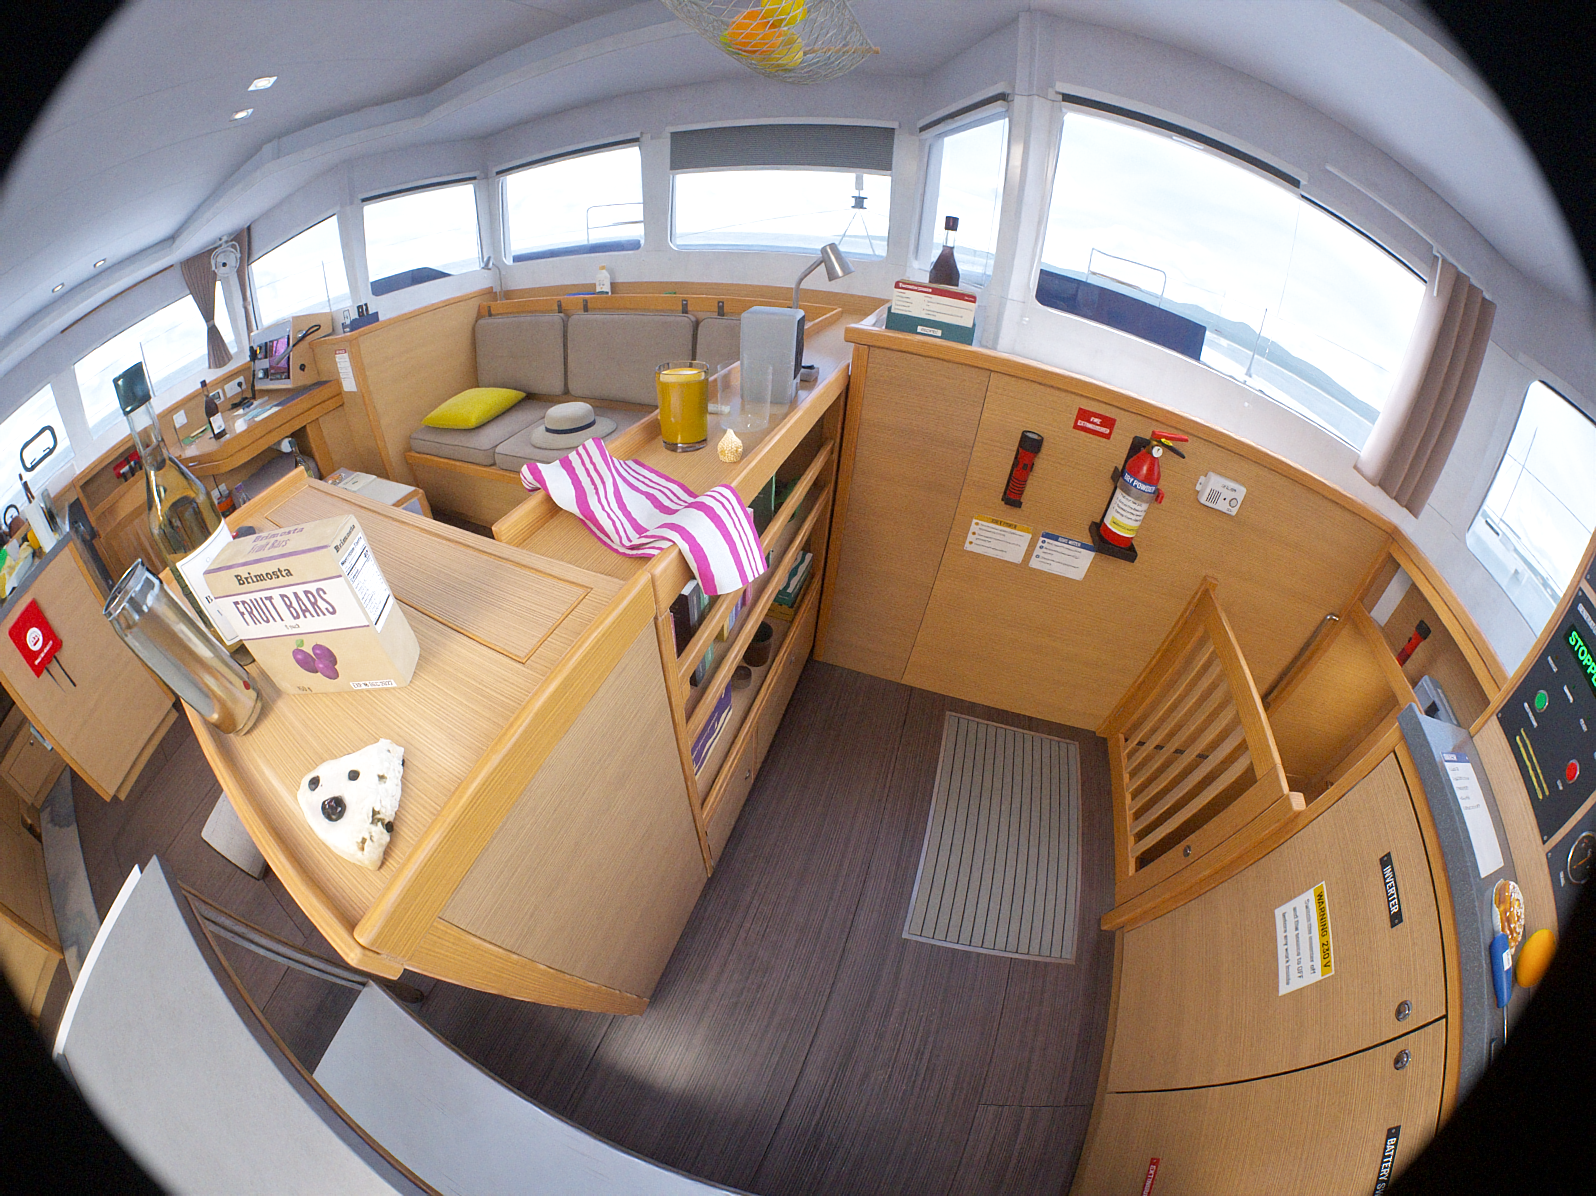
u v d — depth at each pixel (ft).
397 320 5.365
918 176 4.288
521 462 5.613
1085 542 3.351
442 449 6.045
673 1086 2.034
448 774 0.861
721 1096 2.005
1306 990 0.760
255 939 1.014
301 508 1.676
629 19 2.711
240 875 2.242
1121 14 1.177
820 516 3.958
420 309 5.676
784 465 3.859
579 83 3.716
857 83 3.797
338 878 0.615
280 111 1.873
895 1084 2.065
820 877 3.367
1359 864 0.862
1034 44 1.765
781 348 2.521
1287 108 0.975
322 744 0.841
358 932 0.503
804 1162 1.610
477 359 7.056
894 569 4.145
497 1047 2.017
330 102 2.372
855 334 3.055
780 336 2.480
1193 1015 1.386
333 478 5.352
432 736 0.925
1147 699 3.593
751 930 3.015
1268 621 2.954
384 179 4.392
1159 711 3.334
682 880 2.464
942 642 4.430
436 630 1.178
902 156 4.251
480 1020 2.147
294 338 4.781
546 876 1.101
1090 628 3.757
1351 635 2.494
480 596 1.302
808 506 3.598
